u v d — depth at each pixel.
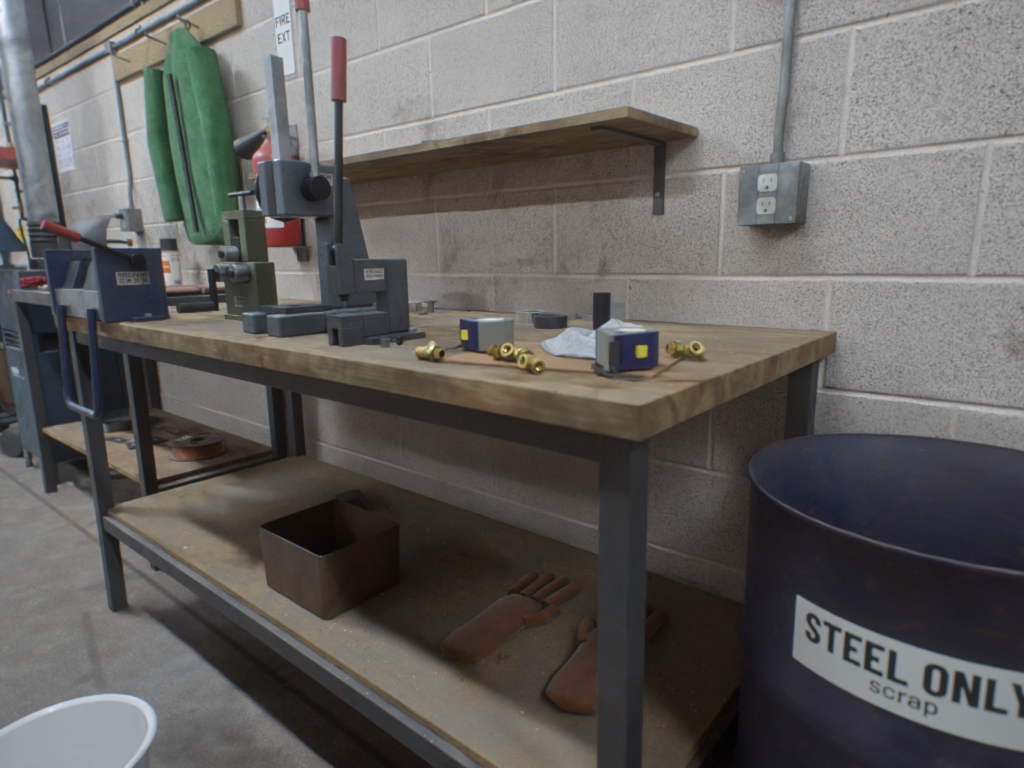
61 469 3.220
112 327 1.495
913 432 1.099
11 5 2.827
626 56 1.328
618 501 0.676
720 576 1.375
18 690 1.580
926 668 0.647
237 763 1.335
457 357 0.892
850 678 0.701
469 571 1.454
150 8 2.596
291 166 1.179
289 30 2.048
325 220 1.276
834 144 1.108
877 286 1.099
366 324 1.066
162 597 1.987
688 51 1.244
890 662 0.667
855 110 1.081
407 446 1.999
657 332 0.773
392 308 1.107
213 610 1.907
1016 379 0.999
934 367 1.065
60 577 2.129
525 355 0.780
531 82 1.488
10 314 2.992
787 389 1.154
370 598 1.343
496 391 0.737
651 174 1.333
